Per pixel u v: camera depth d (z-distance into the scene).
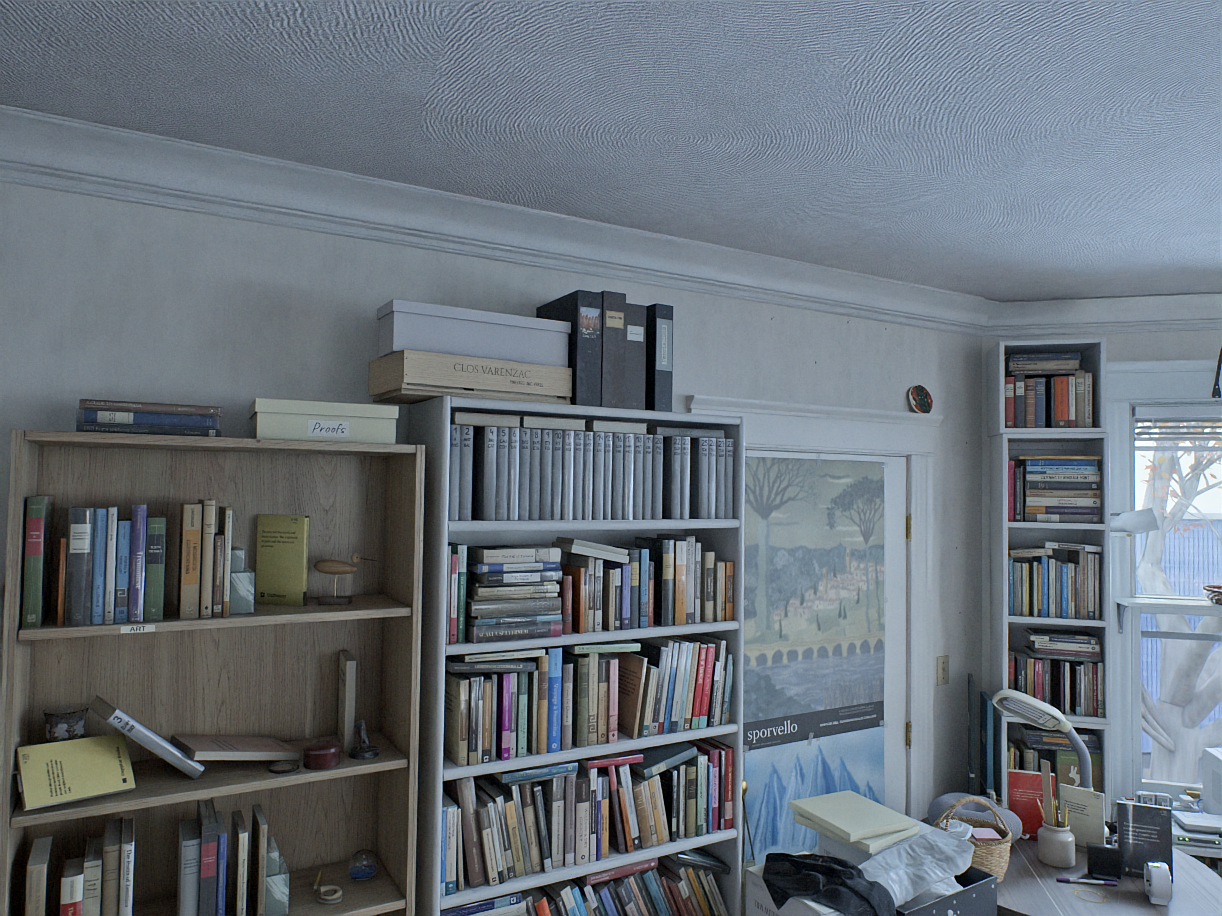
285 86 1.606
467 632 2.031
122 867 1.646
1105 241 2.510
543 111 1.696
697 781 2.316
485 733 2.010
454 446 1.989
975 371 3.406
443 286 2.290
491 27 1.389
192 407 1.747
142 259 1.930
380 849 2.105
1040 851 2.591
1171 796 3.214
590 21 1.366
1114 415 3.273
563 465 2.134
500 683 2.047
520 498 2.072
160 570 1.697
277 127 1.791
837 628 2.983
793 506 2.897
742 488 2.398
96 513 1.642
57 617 1.711
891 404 3.157
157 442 1.672
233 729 1.973
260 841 1.780
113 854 1.644
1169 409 3.218
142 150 1.869
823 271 2.841
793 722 2.875
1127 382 3.263
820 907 1.970
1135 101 1.616
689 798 2.302
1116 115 1.677
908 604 3.175
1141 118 1.688
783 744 2.852
